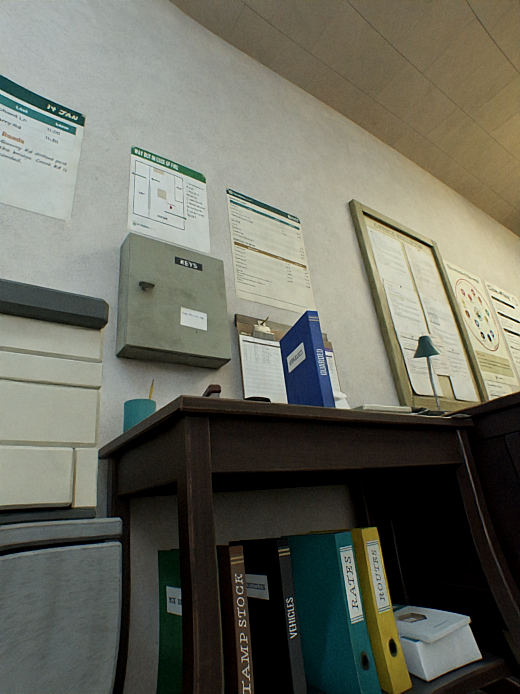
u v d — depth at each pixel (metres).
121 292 1.204
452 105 2.824
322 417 0.825
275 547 0.859
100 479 0.999
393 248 2.396
